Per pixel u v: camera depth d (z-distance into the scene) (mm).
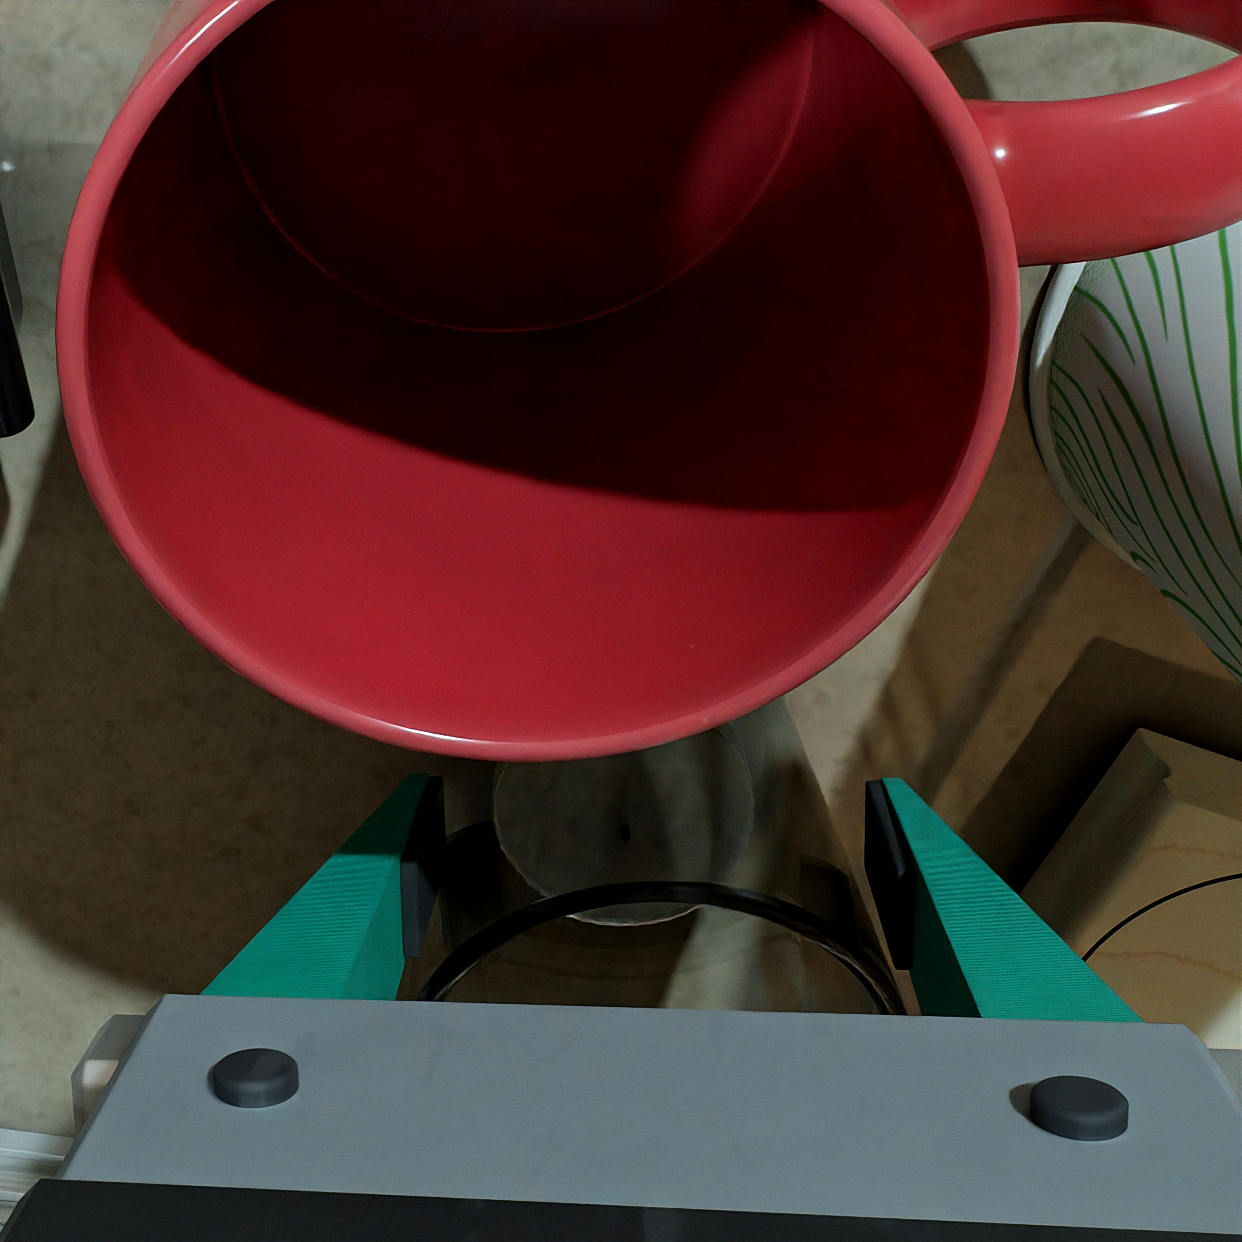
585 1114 132
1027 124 166
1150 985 291
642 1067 138
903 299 190
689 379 235
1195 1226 115
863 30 148
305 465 217
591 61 244
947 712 295
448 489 226
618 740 183
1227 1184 120
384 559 209
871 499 183
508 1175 125
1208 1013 293
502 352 260
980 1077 135
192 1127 133
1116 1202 118
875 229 203
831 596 180
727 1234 116
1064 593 283
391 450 231
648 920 290
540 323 263
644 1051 141
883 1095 133
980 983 180
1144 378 235
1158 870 280
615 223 254
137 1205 122
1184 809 274
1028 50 243
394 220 256
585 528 217
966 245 163
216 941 329
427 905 237
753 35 241
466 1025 146
